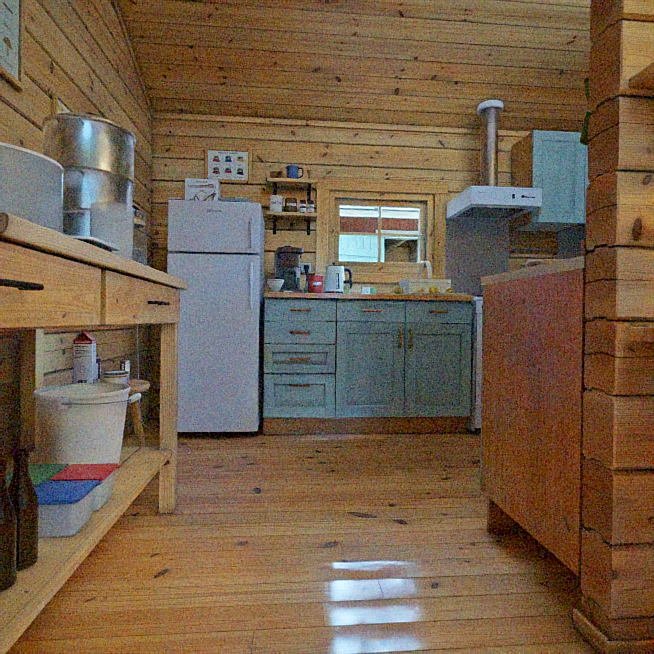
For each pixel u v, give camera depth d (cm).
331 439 281.8
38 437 169.8
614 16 101.8
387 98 325.5
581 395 111.3
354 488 200.5
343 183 343.4
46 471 123.3
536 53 295.4
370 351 289.7
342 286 319.8
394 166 348.9
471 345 301.3
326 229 342.8
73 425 137.3
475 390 297.8
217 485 202.0
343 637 106.5
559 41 288.0
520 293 140.6
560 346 119.9
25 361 167.1
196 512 173.7
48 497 103.1
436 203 350.3
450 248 352.8
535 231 359.5
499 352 154.0
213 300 277.3
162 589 124.3
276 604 118.4
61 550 97.3
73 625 109.5
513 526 161.1
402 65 301.3
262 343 328.8
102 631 107.5
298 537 154.9
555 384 121.9
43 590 83.1
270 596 121.8
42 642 103.6
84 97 222.1
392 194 348.9
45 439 139.2
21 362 166.9
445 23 275.5
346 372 288.5
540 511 128.3
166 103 325.1
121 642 103.9
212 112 333.4
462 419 302.6
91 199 145.1
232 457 243.0
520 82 315.6
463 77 310.8
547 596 123.4
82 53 219.4
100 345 244.9
